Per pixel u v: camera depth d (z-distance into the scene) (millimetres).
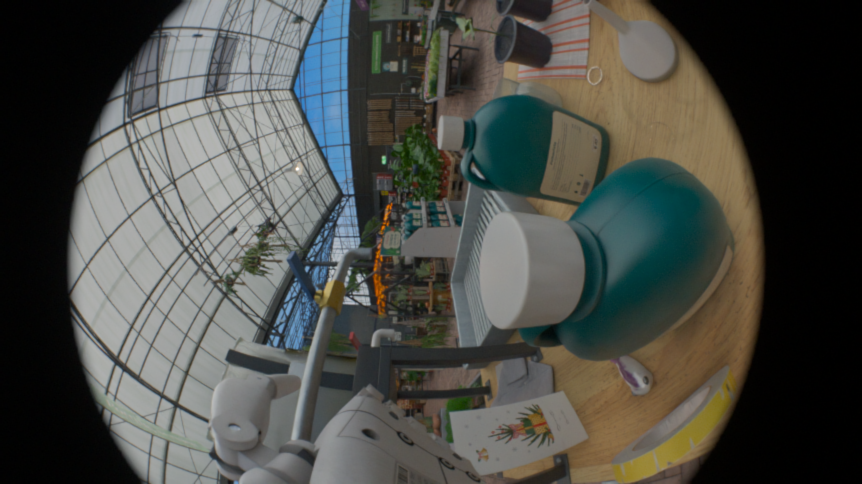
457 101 4315
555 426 195
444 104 6227
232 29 1683
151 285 1806
